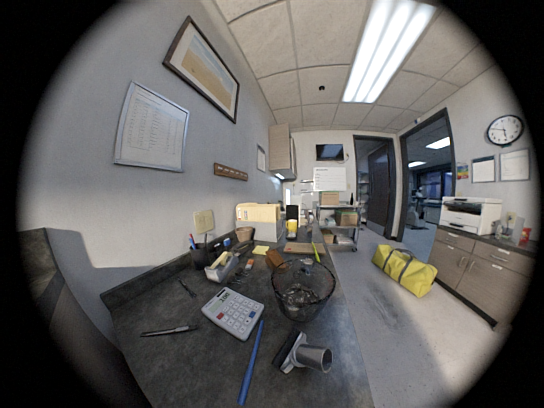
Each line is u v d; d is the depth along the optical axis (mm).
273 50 525
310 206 2269
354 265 1289
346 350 107
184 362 75
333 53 499
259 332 158
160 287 223
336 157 1913
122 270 147
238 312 198
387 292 718
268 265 423
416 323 338
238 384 66
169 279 269
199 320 166
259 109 1045
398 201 1705
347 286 950
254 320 183
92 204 95
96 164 94
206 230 502
